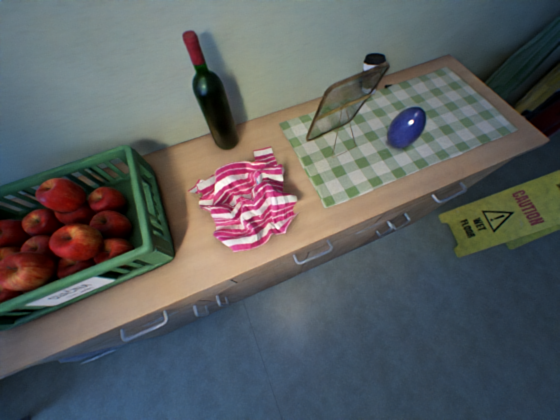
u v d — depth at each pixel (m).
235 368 1.178
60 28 0.389
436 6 0.648
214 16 0.461
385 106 0.738
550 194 0.987
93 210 0.541
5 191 0.510
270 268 0.726
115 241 0.490
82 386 1.160
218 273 0.535
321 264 1.298
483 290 1.306
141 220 0.465
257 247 0.559
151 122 0.605
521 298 1.285
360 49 0.671
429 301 1.289
